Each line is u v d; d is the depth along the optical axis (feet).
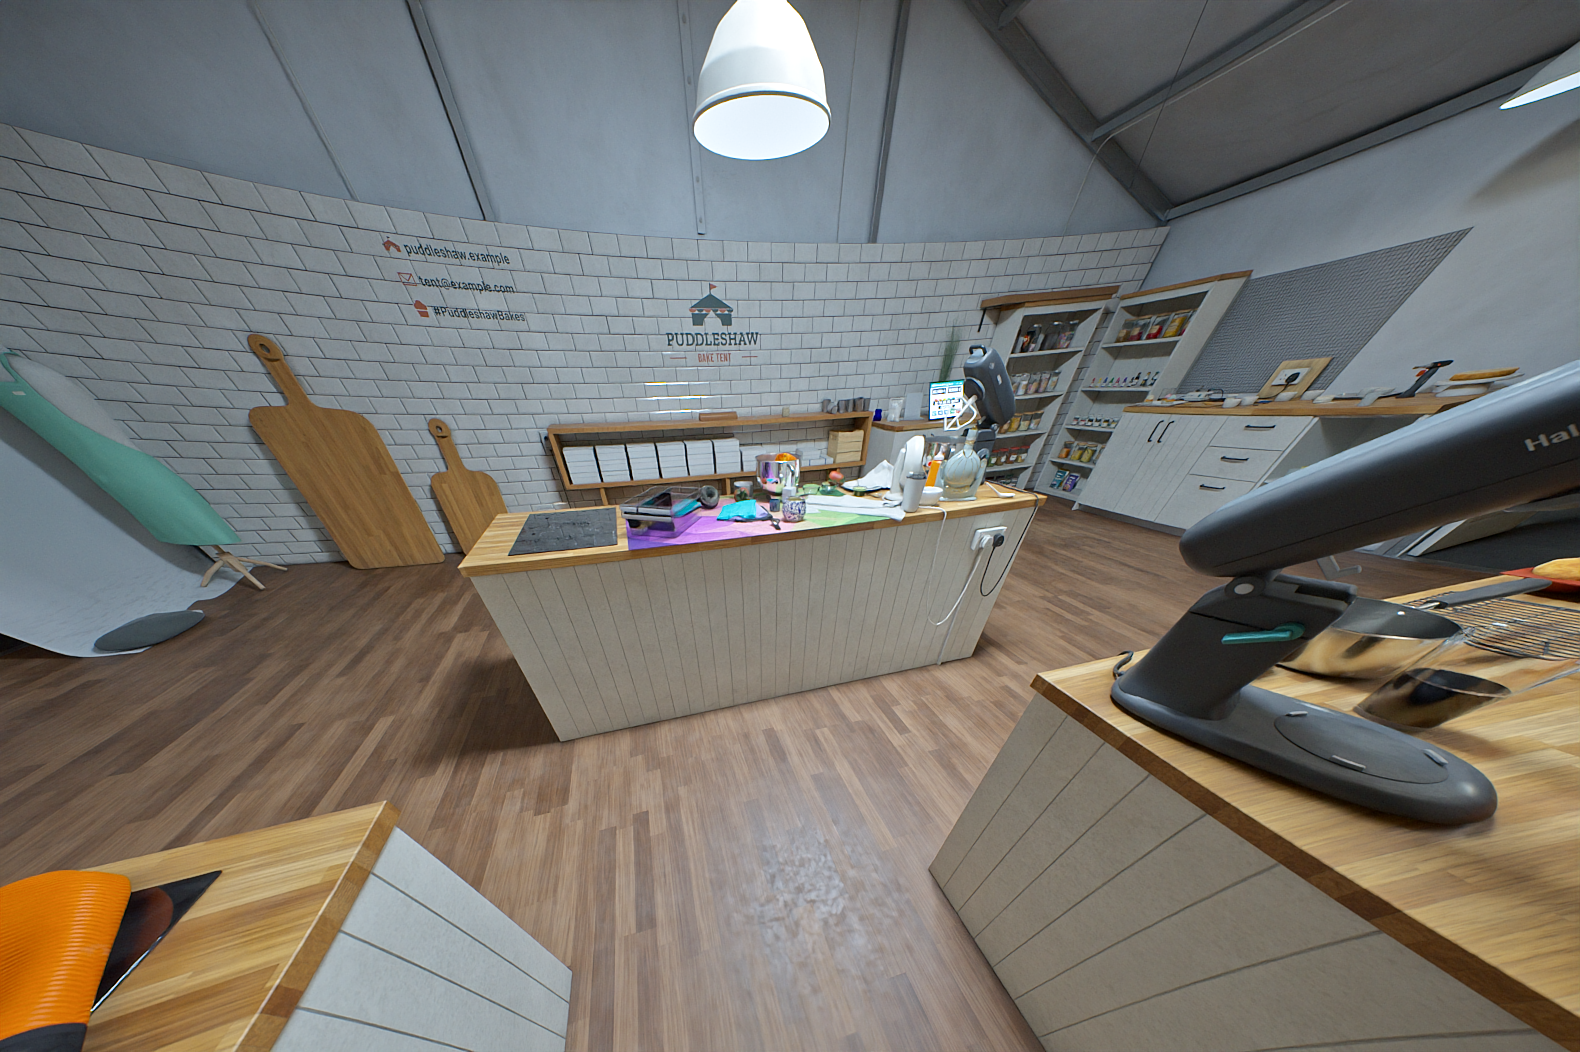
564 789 5.625
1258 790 1.974
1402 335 10.262
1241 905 2.015
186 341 9.377
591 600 4.999
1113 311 14.003
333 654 8.412
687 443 11.959
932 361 13.233
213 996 1.456
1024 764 3.000
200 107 8.358
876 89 10.084
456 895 2.460
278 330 9.493
